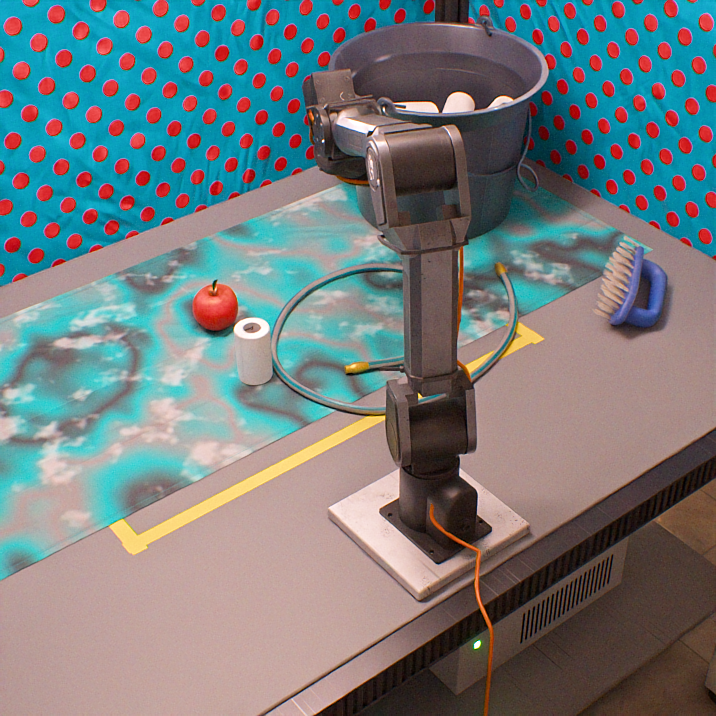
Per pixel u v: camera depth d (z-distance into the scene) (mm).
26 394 1553
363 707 1232
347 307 1696
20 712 1179
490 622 1313
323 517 1381
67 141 1696
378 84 1895
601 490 1412
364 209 1859
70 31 1618
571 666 1873
